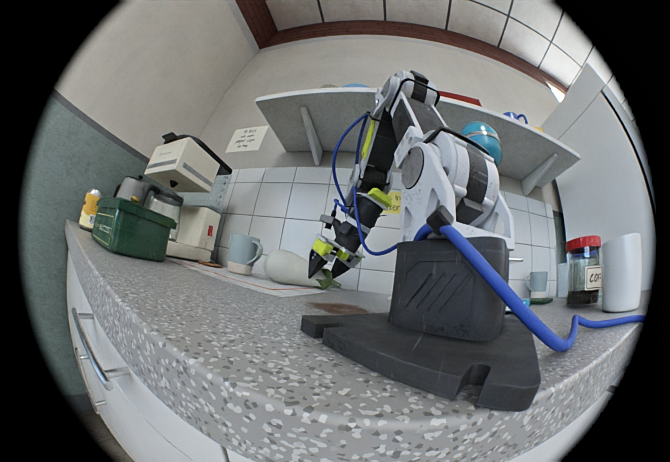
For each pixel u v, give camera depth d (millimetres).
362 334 94
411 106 201
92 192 226
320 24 1158
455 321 91
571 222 426
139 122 497
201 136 929
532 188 533
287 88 898
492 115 374
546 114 642
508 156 502
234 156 827
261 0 791
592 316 70
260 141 819
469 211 126
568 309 146
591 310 92
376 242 637
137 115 469
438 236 110
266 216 716
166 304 86
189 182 453
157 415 73
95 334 108
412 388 52
